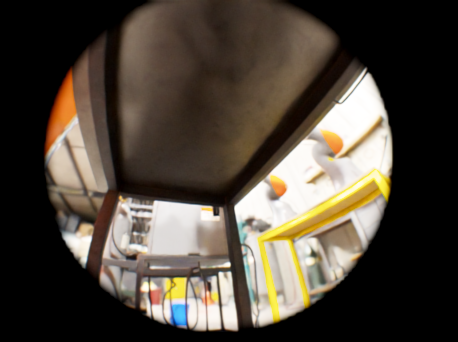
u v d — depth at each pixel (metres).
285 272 2.482
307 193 2.504
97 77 0.288
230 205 0.794
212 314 2.064
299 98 0.429
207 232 0.929
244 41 0.312
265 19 0.280
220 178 0.696
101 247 0.462
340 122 2.145
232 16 0.274
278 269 2.270
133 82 0.353
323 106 0.397
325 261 1.840
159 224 0.851
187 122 0.458
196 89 0.386
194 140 0.513
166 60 0.327
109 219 0.534
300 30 0.295
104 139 0.411
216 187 0.752
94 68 0.272
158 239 0.796
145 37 0.285
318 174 2.256
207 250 0.855
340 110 2.177
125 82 0.350
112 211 0.558
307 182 2.402
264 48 0.325
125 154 0.530
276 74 0.373
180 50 0.315
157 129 0.466
